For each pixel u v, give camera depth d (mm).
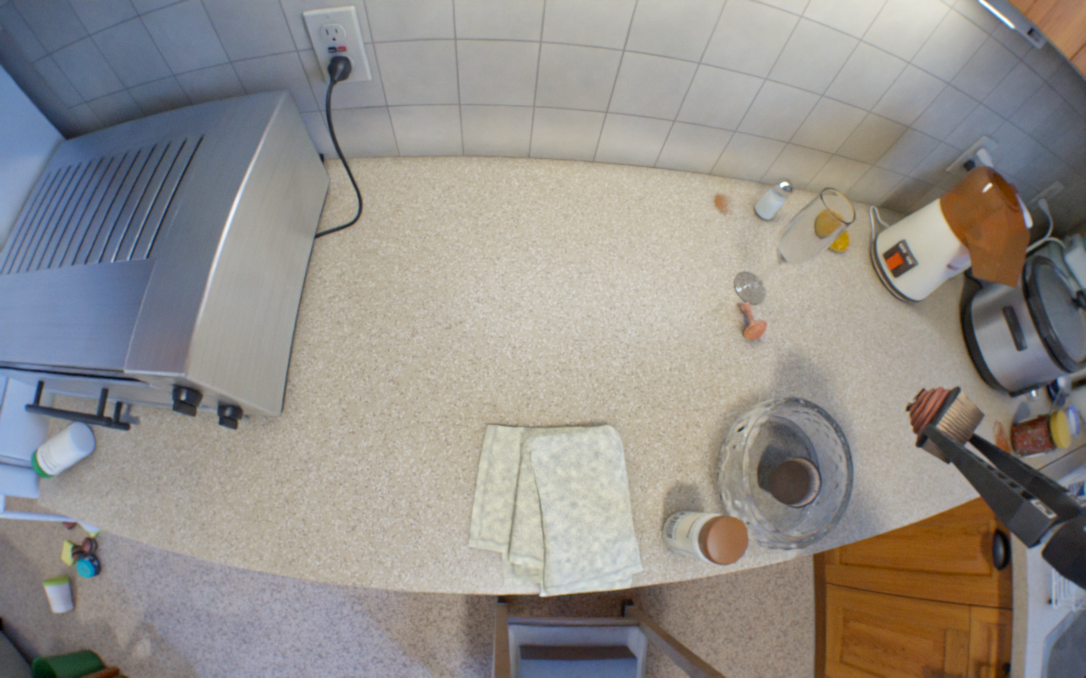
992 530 555
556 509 423
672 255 601
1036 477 174
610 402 509
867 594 896
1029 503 135
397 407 485
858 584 943
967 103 421
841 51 410
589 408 504
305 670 995
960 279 670
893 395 544
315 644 1037
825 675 1008
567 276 572
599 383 517
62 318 283
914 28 343
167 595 1006
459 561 424
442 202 605
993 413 548
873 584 884
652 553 441
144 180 355
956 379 569
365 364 502
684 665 688
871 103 478
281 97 412
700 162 649
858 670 827
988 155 481
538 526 424
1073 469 508
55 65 314
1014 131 434
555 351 529
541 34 442
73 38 293
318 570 401
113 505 384
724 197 660
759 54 442
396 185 612
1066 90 310
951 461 210
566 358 527
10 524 925
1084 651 332
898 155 566
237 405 387
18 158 327
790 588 1212
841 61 424
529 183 631
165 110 461
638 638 960
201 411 427
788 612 1176
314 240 564
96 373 300
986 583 529
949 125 474
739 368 540
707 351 546
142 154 370
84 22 282
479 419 489
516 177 634
